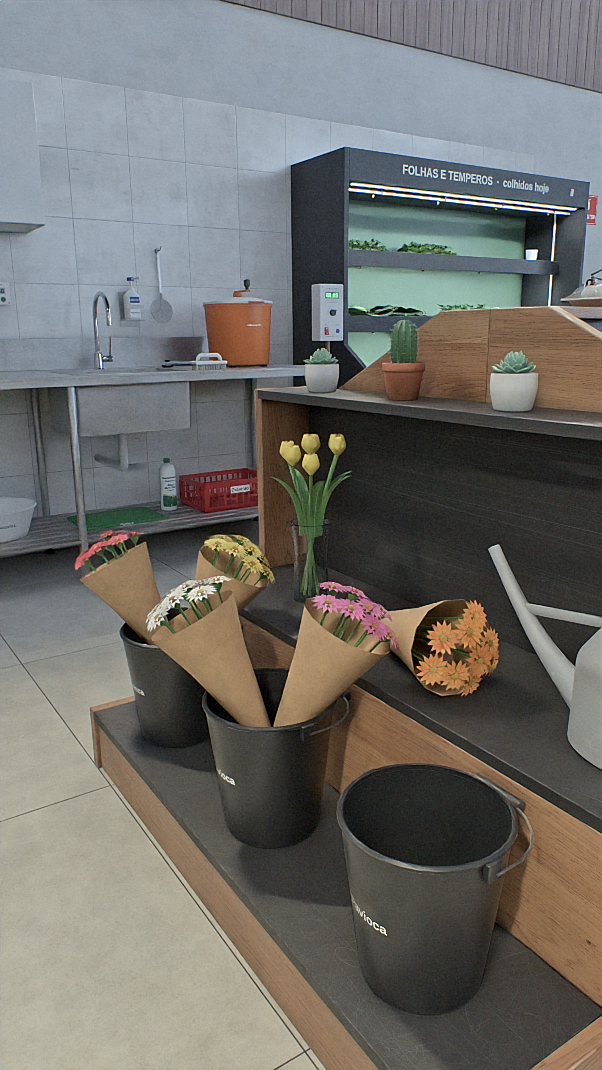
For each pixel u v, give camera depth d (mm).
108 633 2820
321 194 4005
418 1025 1027
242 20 3891
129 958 1347
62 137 3547
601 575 1354
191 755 1693
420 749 1302
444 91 4654
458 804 1160
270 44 3997
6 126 3130
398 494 1790
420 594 1778
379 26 4302
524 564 1500
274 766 1315
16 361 3623
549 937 1113
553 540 1432
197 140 3893
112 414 3348
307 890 1279
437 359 1639
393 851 1187
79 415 3273
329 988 1087
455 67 4661
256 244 4189
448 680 1279
